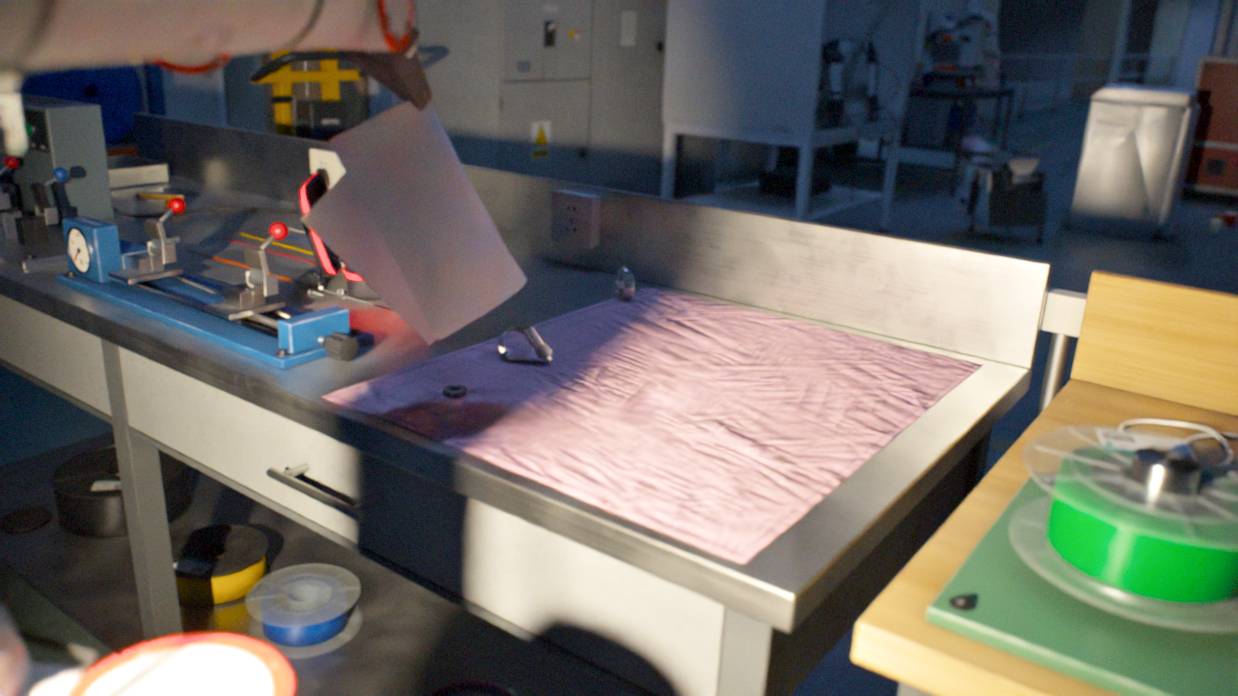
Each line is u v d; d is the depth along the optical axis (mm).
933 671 683
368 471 1085
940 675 680
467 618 1793
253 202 2102
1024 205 6143
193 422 1298
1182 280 5432
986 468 2971
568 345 1274
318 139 2978
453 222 946
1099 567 695
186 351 1198
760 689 820
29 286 1436
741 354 1268
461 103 5030
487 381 1139
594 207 1597
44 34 313
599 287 1554
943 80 11857
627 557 833
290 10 498
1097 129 6461
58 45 328
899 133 6157
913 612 724
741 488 905
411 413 1040
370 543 1118
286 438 1169
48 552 1937
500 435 996
